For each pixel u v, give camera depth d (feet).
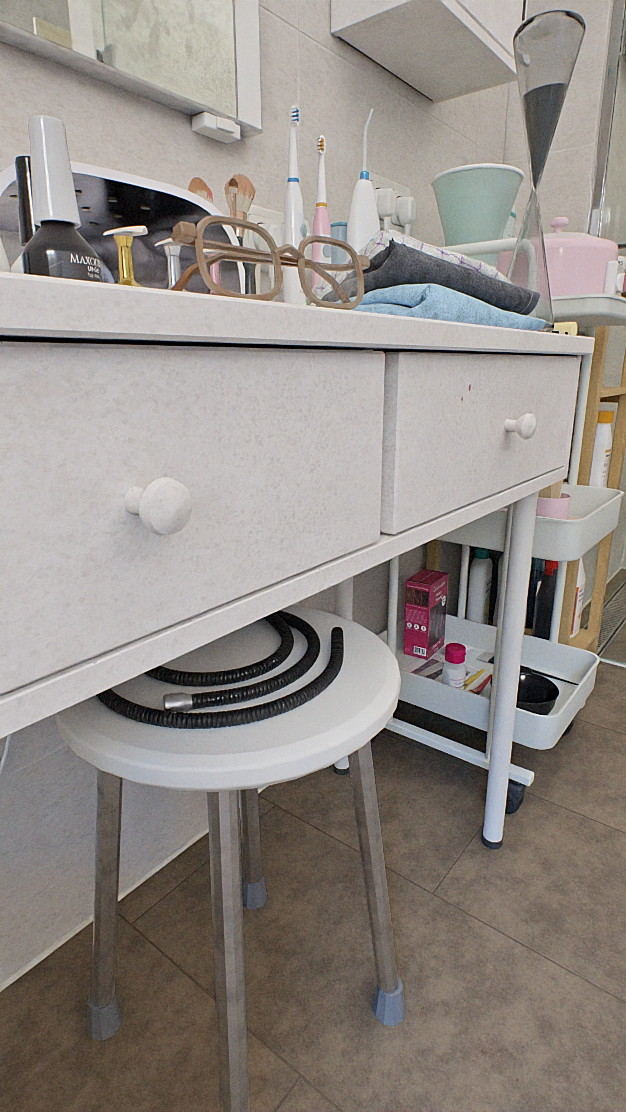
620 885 2.924
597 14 4.081
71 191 0.806
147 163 2.330
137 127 2.273
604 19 4.064
